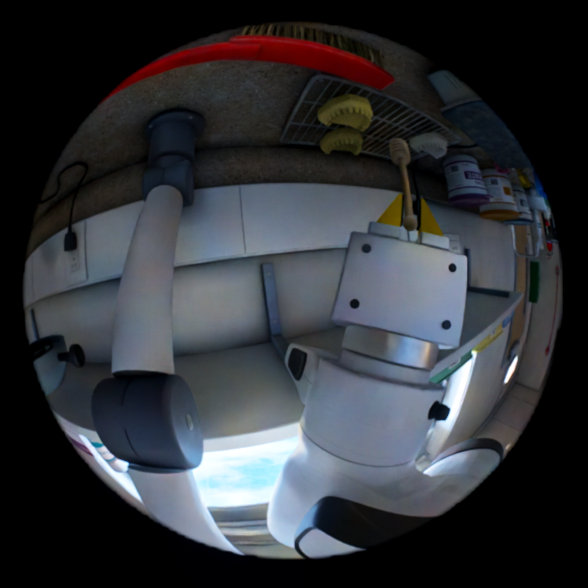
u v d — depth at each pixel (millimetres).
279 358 343
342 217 387
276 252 363
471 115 88
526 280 1102
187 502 62
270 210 347
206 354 376
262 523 597
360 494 65
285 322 426
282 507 85
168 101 154
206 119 228
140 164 283
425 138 240
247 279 395
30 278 168
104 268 270
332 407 97
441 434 844
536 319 1275
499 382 1085
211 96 176
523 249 969
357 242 135
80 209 247
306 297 433
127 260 141
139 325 115
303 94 176
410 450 77
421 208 139
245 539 528
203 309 377
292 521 73
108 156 207
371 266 128
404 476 73
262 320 412
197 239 318
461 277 108
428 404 82
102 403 74
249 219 339
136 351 105
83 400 169
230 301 390
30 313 182
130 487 346
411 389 82
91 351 303
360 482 72
